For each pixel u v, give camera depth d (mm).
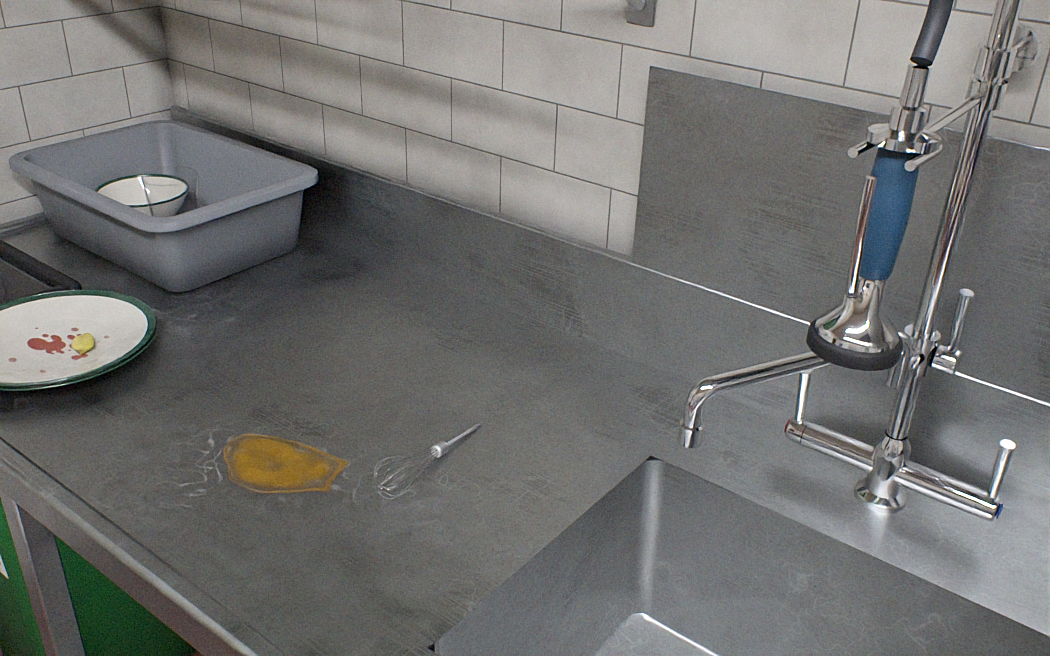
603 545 1158
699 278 1271
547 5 1307
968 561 1042
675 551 1221
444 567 1005
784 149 1131
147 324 1377
